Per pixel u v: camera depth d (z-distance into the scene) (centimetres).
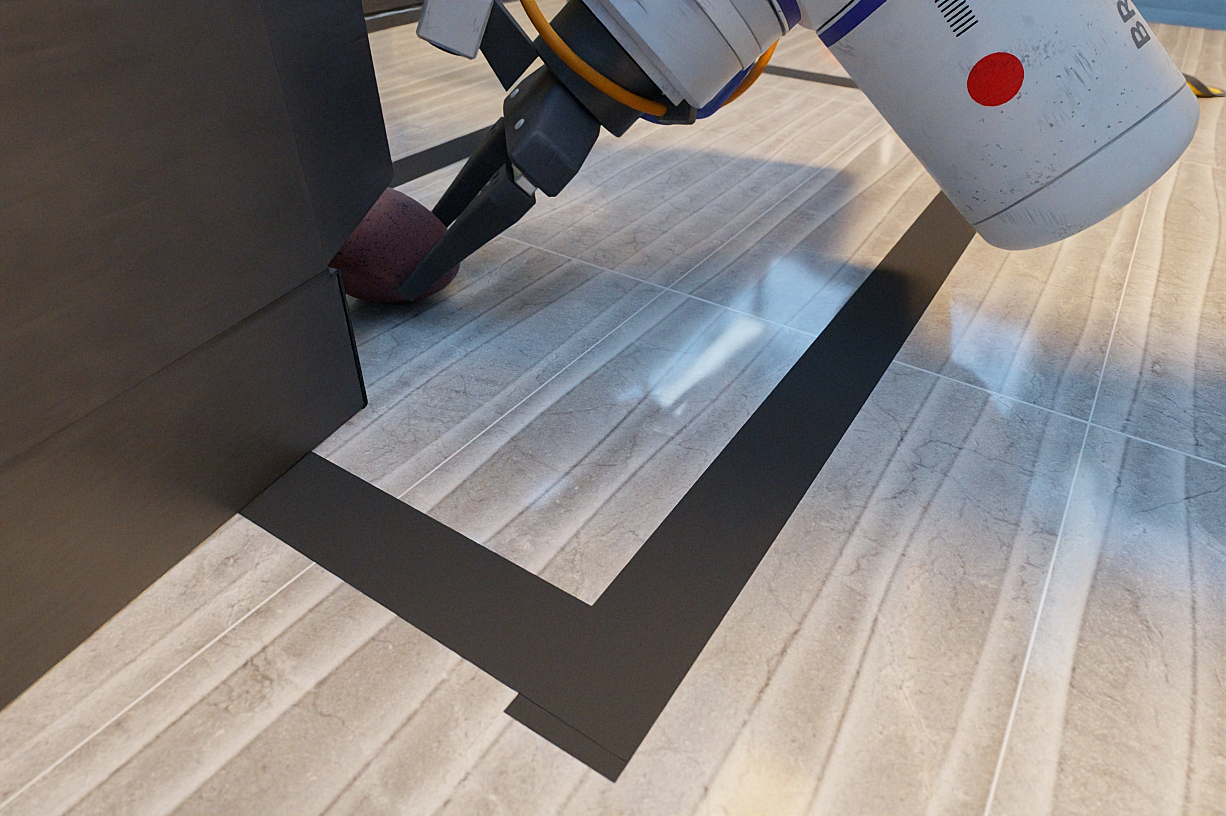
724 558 27.5
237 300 26.1
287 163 26.8
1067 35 30.4
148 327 23.4
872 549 28.0
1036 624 25.5
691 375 36.7
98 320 21.9
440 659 24.0
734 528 28.7
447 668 23.7
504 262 45.7
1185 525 29.4
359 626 24.9
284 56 25.9
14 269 19.6
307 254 28.6
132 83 21.3
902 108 34.5
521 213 34.9
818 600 26.1
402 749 21.6
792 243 48.7
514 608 25.5
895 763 21.6
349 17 29.4
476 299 42.1
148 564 25.6
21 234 19.6
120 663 23.6
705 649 24.5
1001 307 42.6
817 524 29.0
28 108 19.1
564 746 21.8
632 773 21.2
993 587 26.7
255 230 26.2
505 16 33.9
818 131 66.9
